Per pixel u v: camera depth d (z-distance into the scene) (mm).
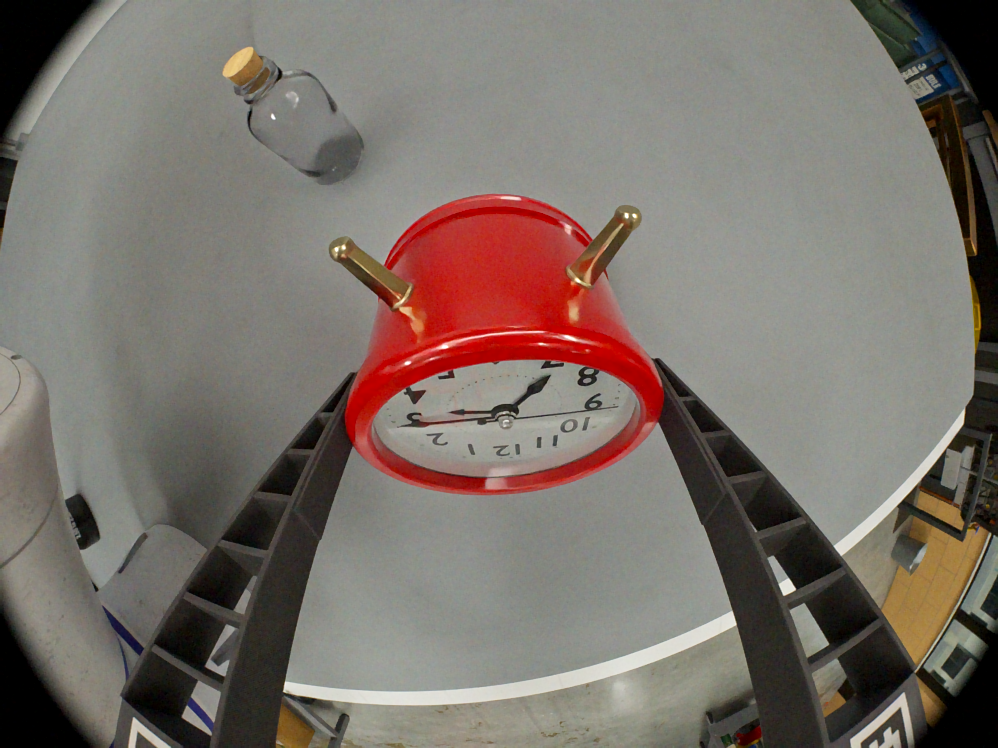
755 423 187
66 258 164
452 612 204
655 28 151
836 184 164
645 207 171
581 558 198
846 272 173
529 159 168
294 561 62
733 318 179
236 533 61
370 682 218
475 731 1295
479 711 1258
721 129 162
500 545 196
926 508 1054
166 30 127
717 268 175
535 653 210
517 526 194
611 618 205
